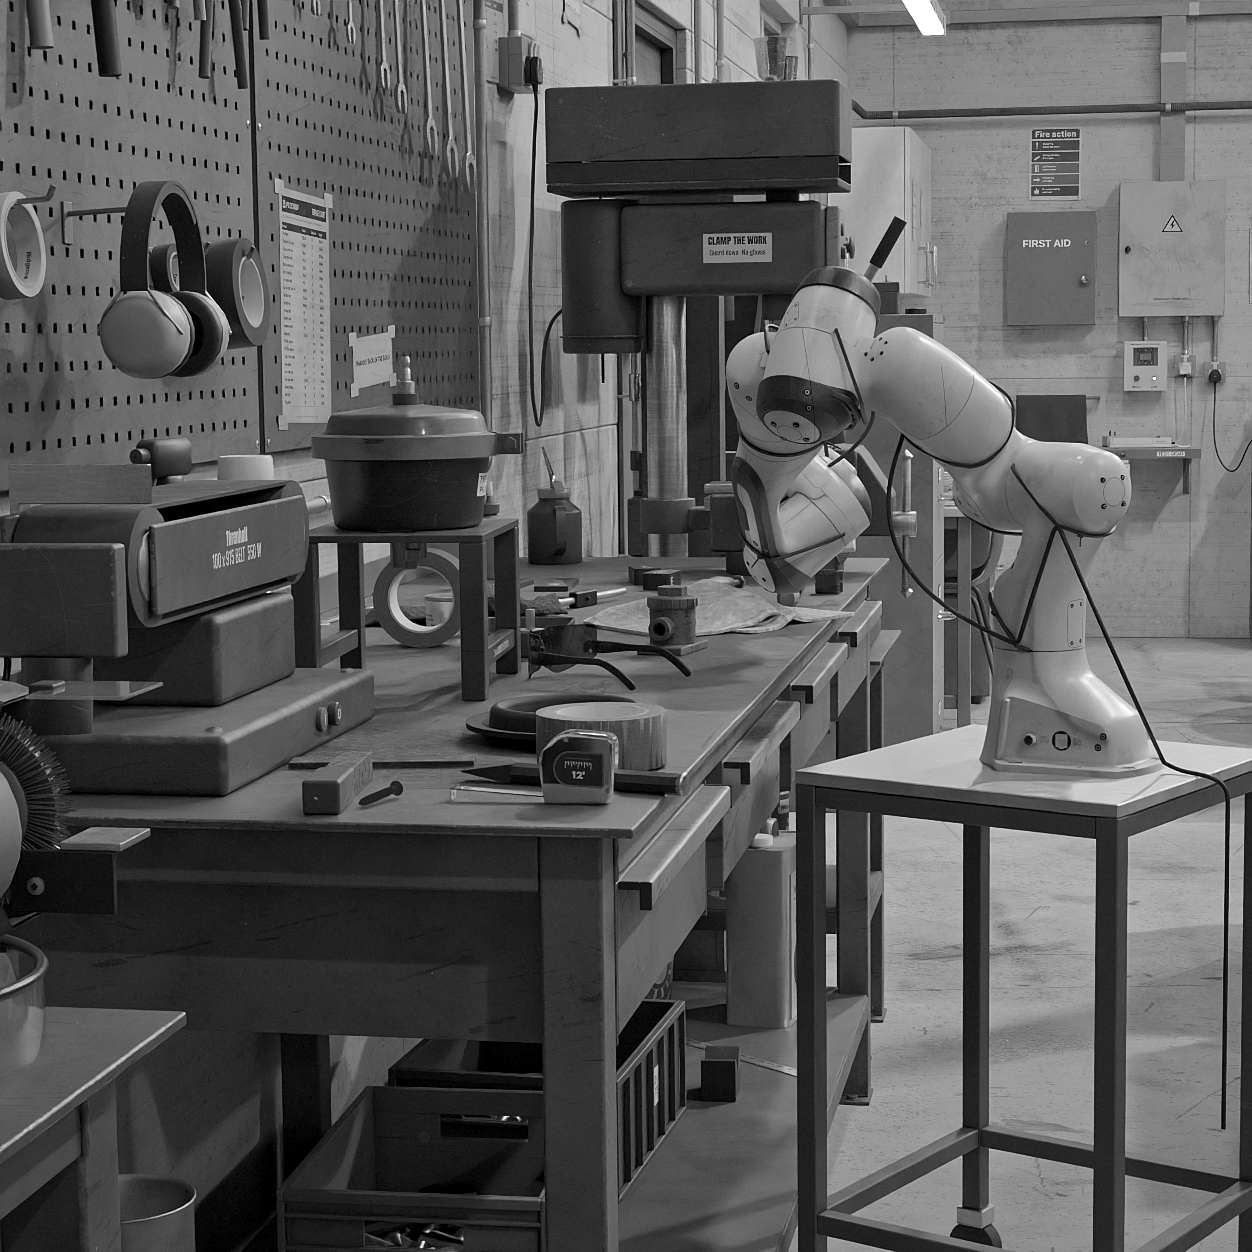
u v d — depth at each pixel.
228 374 3.062
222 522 2.248
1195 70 10.433
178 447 2.618
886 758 3.163
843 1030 4.043
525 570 4.104
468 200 4.213
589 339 4.527
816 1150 3.119
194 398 2.948
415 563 2.731
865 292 2.985
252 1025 2.092
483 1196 2.767
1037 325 10.638
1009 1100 4.271
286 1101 3.252
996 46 10.564
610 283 4.514
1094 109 10.430
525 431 4.752
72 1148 1.337
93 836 1.888
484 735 2.393
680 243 4.474
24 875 1.872
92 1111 1.363
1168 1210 3.726
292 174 3.297
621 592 3.617
